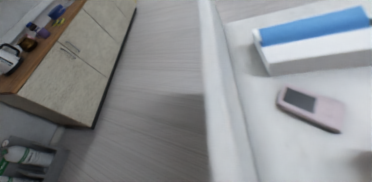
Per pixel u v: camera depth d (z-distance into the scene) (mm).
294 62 361
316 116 309
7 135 1383
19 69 1259
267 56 386
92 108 1534
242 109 398
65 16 1668
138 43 2160
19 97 1115
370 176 251
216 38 314
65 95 1345
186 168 990
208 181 900
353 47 314
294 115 342
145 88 1580
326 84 348
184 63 1537
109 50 1934
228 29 584
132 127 1368
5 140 1257
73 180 1323
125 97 1636
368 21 333
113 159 1267
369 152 265
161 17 2297
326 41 344
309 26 375
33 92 1155
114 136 1400
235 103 309
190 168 980
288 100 345
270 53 387
